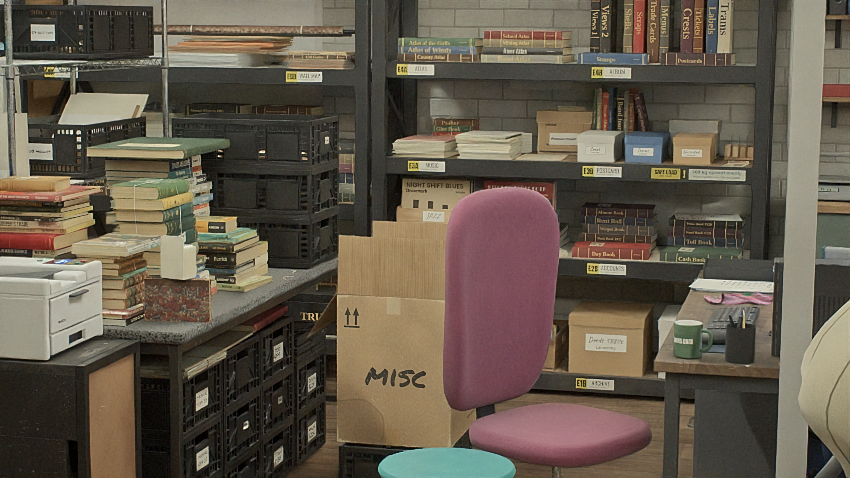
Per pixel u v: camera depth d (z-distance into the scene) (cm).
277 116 626.4
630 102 739.8
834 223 687.5
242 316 529.0
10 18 548.1
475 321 482.0
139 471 477.4
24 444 445.7
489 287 486.1
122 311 488.7
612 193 769.8
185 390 494.1
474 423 477.8
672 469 452.0
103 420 453.5
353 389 562.7
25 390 443.4
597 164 706.8
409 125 780.6
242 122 593.3
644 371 727.0
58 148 617.1
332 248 623.2
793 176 266.6
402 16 783.0
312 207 594.3
